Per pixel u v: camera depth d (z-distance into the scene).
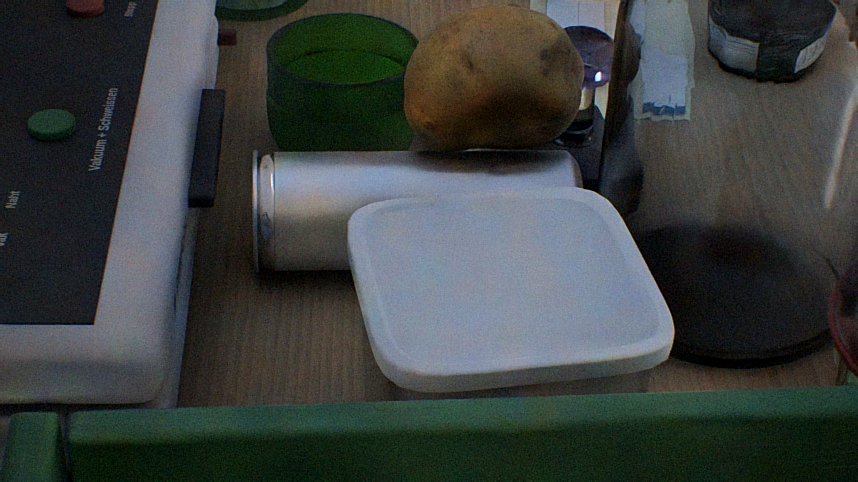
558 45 0.717
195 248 0.768
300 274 0.753
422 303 0.585
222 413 0.313
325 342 0.711
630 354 0.562
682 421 0.318
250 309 0.729
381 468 0.317
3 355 0.590
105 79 0.751
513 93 0.708
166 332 0.614
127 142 0.705
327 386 0.686
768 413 0.320
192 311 0.726
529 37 0.711
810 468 0.329
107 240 0.643
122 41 0.784
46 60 0.764
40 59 0.765
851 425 0.323
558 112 0.723
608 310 0.585
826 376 0.704
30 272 0.622
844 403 0.323
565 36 0.724
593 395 0.322
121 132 0.712
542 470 0.322
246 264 0.758
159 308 0.614
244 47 0.940
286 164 0.727
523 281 0.599
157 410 0.313
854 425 0.323
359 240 0.614
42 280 0.618
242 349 0.705
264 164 0.728
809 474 0.330
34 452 0.302
